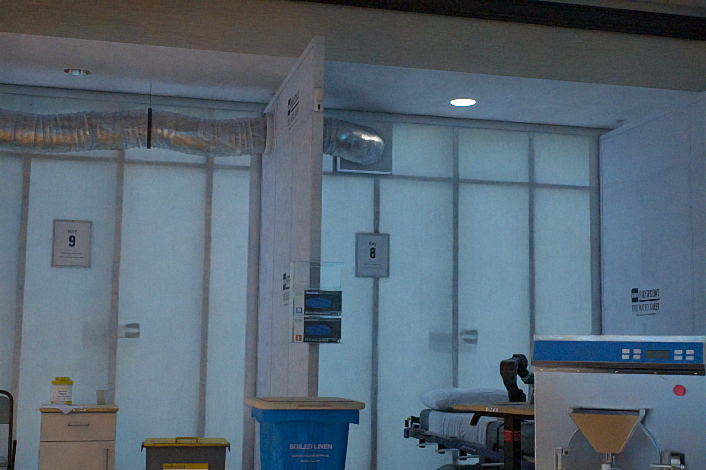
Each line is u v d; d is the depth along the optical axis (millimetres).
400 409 6932
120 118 6217
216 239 6750
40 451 5886
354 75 6183
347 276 6943
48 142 6094
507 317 7196
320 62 5215
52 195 6525
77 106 6624
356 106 6961
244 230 6804
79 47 5701
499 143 7326
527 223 7311
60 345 6437
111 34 5590
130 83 6453
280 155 6143
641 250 6859
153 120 6252
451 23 6095
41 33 5498
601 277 7390
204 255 6717
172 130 6272
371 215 7031
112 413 6012
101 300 6527
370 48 5951
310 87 5291
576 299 7342
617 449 3250
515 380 5273
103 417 5997
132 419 6495
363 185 7041
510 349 7175
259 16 5807
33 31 5489
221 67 6054
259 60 5895
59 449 5914
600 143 7493
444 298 7096
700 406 3253
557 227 7367
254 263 6791
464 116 7208
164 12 5675
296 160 5603
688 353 3254
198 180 6764
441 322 7071
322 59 5219
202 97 6780
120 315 6546
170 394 6570
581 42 6295
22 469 6303
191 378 6612
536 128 7406
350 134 6574
